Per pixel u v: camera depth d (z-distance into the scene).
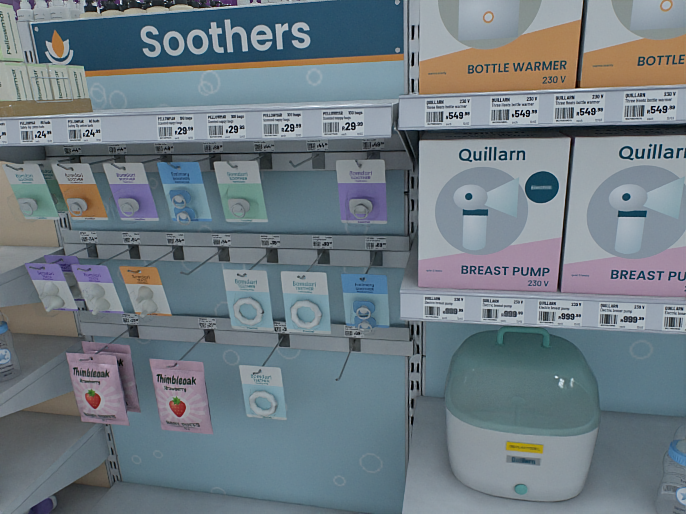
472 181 0.727
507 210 0.729
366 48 1.057
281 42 1.088
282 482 1.444
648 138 0.666
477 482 0.951
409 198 1.133
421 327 1.219
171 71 1.155
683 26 0.622
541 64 0.666
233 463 1.460
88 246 1.303
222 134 0.756
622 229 0.705
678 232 0.692
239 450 1.441
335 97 1.099
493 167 0.716
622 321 0.720
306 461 1.405
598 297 0.724
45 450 1.378
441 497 0.955
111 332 1.385
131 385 1.269
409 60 1.049
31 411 1.555
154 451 1.507
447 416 0.971
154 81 1.170
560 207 0.714
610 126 1.009
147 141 0.780
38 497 1.279
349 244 1.168
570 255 0.730
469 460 0.943
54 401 1.528
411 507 0.935
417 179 1.118
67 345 1.386
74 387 1.228
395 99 1.009
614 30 0.637
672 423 1.132
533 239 0.734
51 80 0.918
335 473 1.398
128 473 1.555
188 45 1.130
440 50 0.686
